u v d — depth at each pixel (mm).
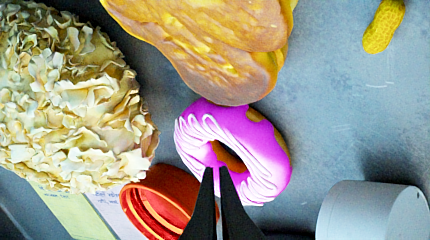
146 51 526
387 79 413
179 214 642
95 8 524
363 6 385
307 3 406
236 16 368
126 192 640
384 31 370
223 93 444
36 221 927
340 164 492
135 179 560
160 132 553
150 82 551
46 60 468
